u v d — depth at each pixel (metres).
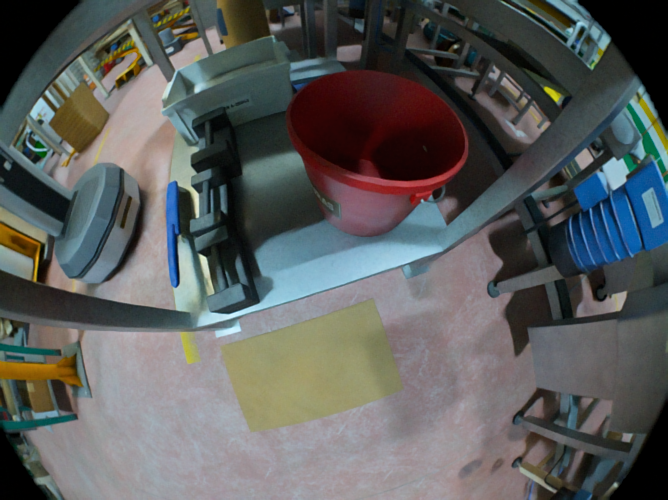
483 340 0.626
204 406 0.585
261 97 0.497
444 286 0.672
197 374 0.612
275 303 0.444
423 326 0.645
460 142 0.266
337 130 0.416
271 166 0.521
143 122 0.930
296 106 0.281
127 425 0.536
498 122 0.881
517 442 0.508
